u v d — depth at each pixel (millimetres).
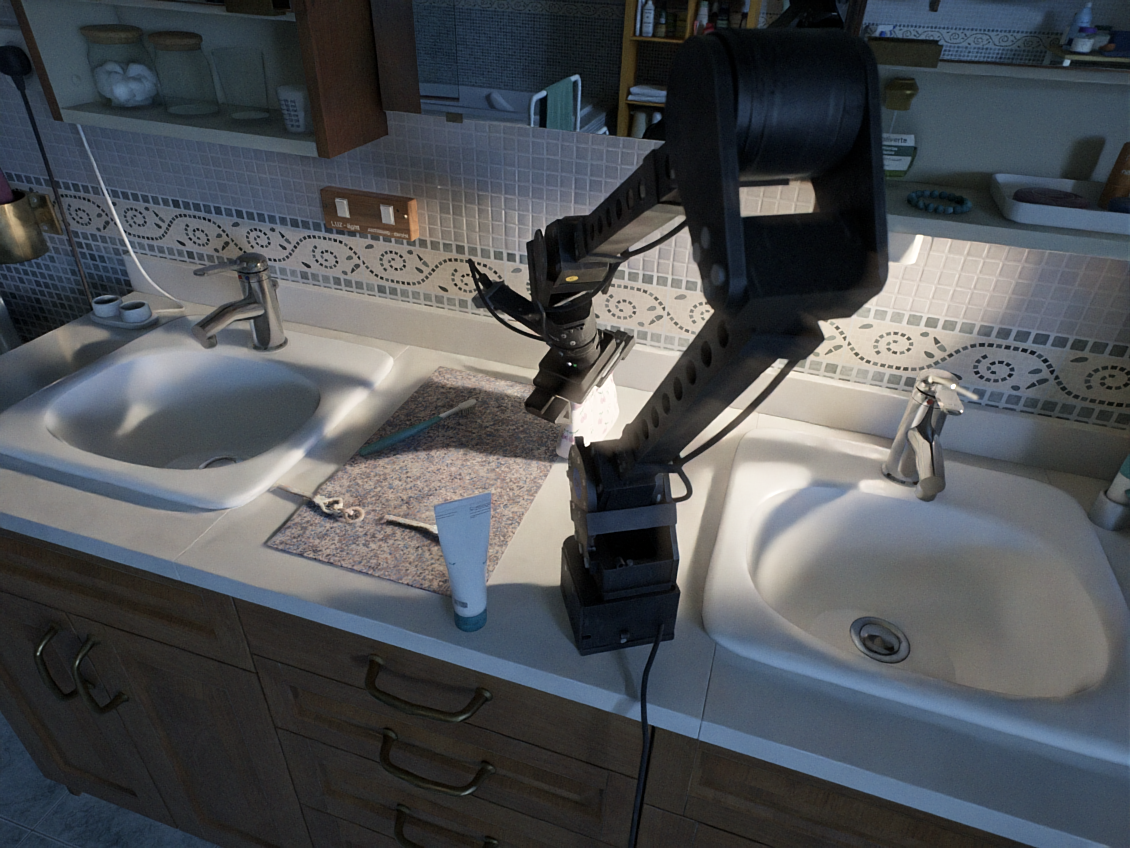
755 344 366
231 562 779
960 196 772
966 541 870
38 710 1189
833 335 978
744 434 989
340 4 872
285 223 1163
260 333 1108
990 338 917
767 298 324
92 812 1392
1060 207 705
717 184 324
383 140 1033
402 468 918
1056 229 716
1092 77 635
